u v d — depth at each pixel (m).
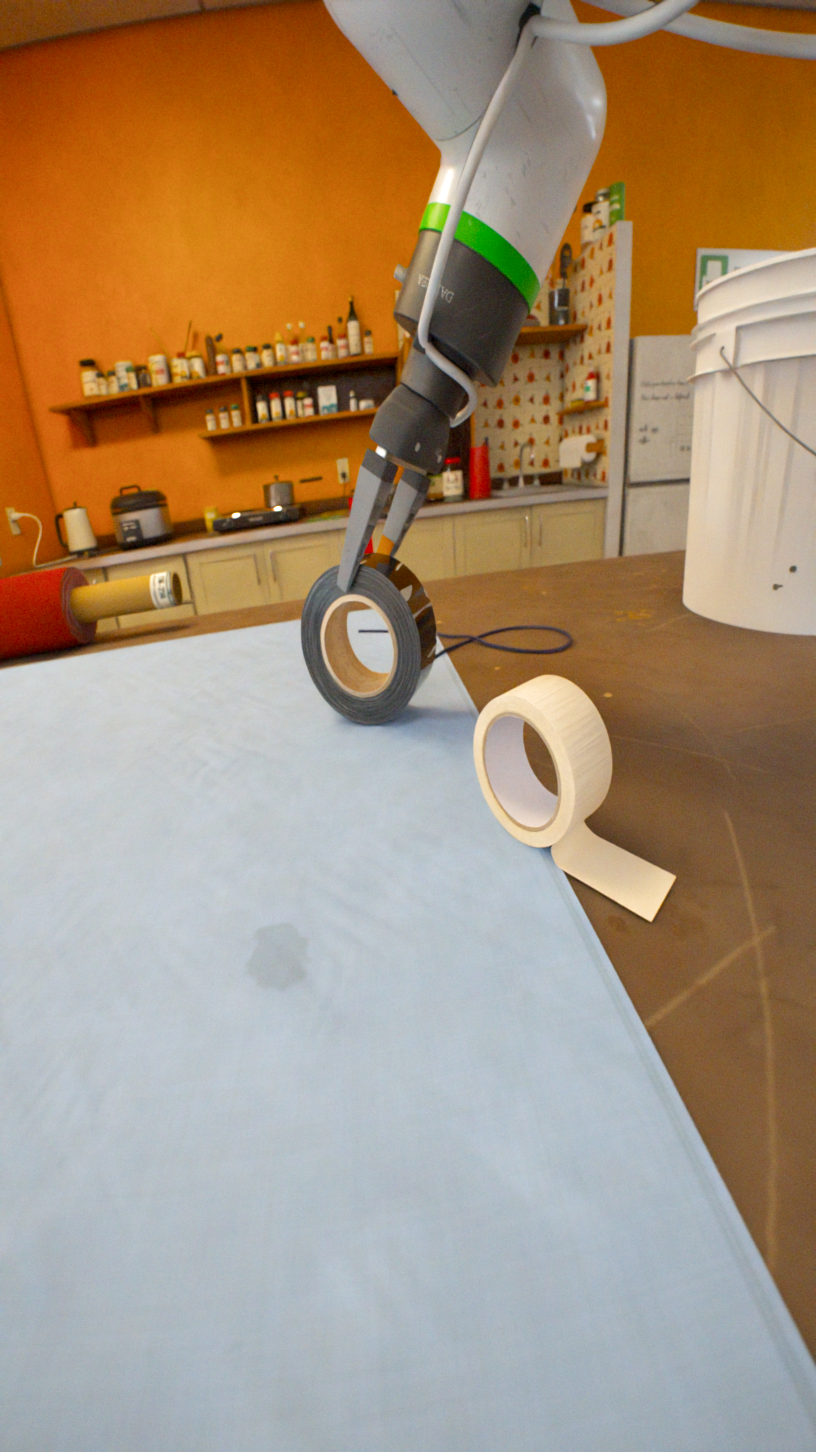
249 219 2.366
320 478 2.629
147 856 0.344
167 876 0.323
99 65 2.055
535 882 0.284
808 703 0.428
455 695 0.524
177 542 2.413
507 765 0.336
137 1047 0.220
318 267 2.476
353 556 0.413
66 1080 0.208
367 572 0.427
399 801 0.369
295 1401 0.122
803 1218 0.141
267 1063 0.209
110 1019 0.234
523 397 2.788
